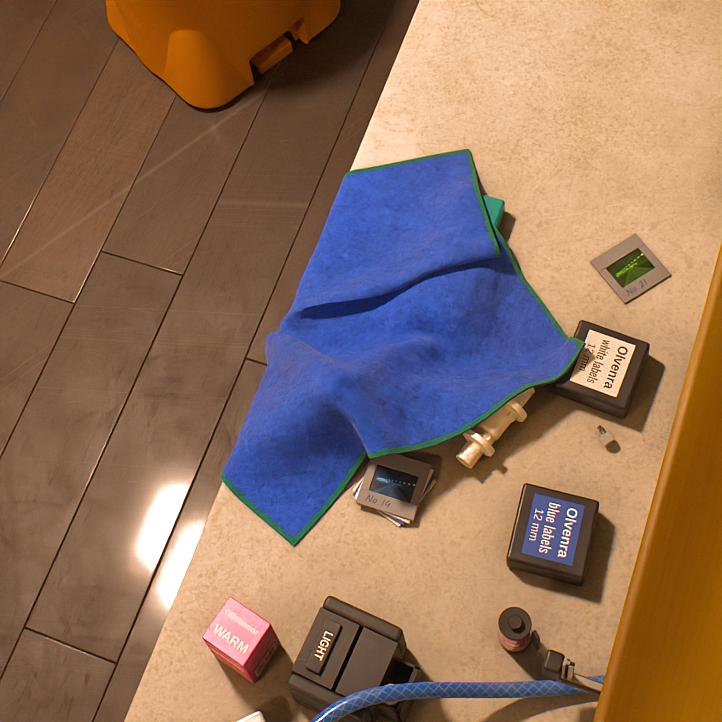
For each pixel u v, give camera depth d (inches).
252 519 49.62
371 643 44.77
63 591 80.65
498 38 58.35
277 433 49.67
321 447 49.56
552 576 46.92
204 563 49.07
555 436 49.68
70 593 80.54
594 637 46.17
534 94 56.78
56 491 83.70
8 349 88.77
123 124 96.11
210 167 93.49
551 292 52.42
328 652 44.70
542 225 53.83
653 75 56.49
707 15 57.57
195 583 48.76
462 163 55.51
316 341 52.58
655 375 50.31
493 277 52.42
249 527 49.49
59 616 79.97
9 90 98.79
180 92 95.36
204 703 46.74
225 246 90.40
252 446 50.17
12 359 88.39
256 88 96.15
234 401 85.08
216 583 48.67
